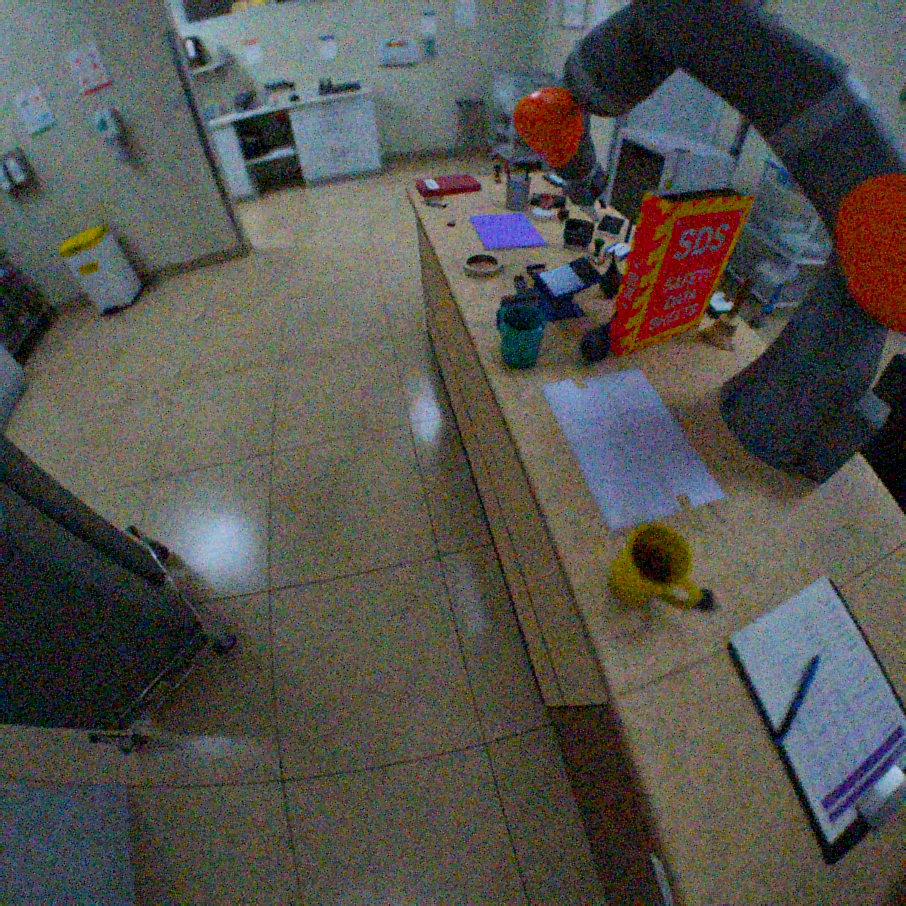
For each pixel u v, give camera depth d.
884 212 0.286
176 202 2.233
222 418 1.715
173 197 2.199
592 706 0.602
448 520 1.401
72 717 0.667
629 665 0.429
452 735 0.994
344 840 0.817
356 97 2.986
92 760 0.862
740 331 0.808
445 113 3.667
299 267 2.525
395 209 3.070
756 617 0.449
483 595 1.240
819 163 0.318
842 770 0.315
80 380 1.952
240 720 0.998
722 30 0.261
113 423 1.724
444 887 0.748
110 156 1.828
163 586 1.241
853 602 0.443
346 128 3.198
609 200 2.139
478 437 1.145
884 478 0.704
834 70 0.249
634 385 0.700
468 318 0.825
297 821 0.839
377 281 2.355
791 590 0.465
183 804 0.831
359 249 2.636
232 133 2.917
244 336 2.081
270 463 1.559
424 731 1.001
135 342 2.133
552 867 0.771
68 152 1.686
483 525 1.387
